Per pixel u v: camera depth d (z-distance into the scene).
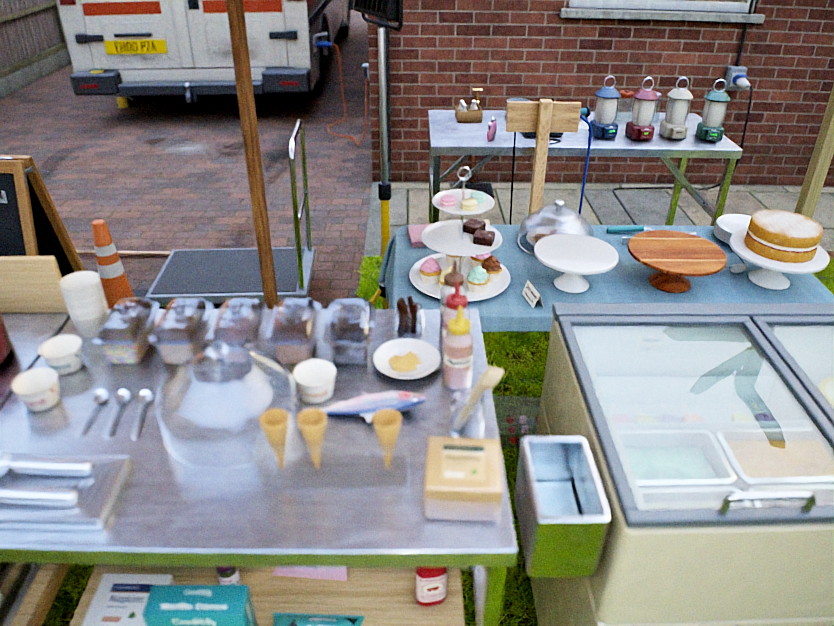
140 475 1.168
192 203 4.348
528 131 2.594
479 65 4.255
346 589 1.579
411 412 1.318
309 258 3.339
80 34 5.379
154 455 1.210
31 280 1.569
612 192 4.552
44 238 2.652
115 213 4.213
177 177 4.749
